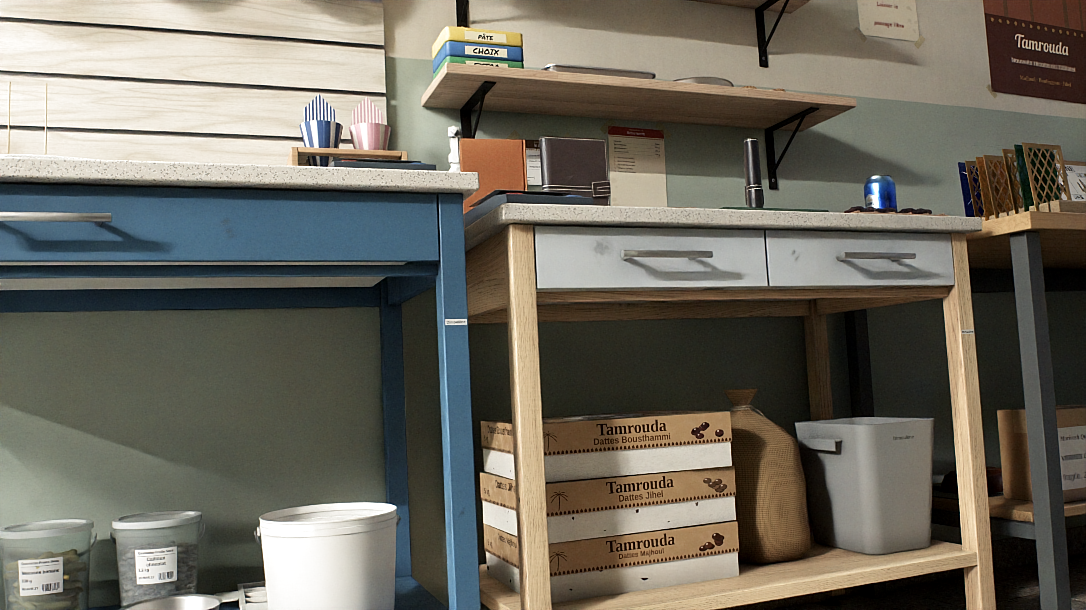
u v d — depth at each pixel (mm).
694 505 1621
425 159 1941
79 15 1702
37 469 1621
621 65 2135
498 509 1687
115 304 1650
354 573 1321
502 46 1842
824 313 2159
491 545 1732
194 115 1761
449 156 1857
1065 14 2707
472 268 1672
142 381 1699
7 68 1648
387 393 1802
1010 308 2506
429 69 1964
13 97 1647
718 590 1533
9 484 1602
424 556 1857
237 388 1759
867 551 1746
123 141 1710
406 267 1359
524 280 1435
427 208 1356
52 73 1677
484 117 1999
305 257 1285
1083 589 2129
